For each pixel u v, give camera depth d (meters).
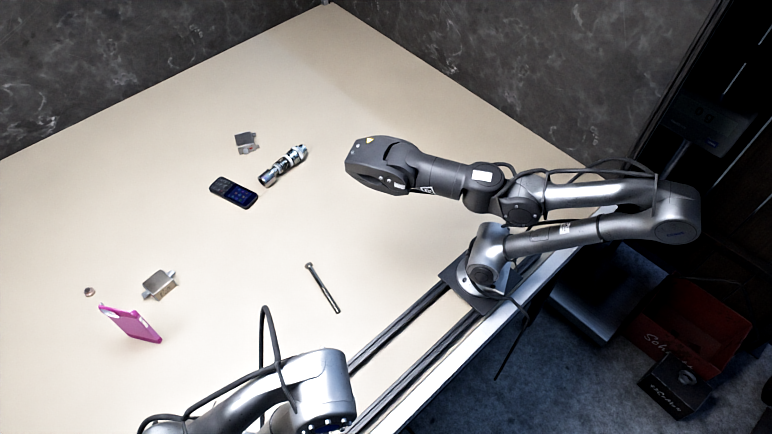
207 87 1.481
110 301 1.072
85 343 1.017
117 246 1.154
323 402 0.493
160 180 1.270
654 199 0.728
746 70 1.414
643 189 0.731
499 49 1.299
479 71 1.401
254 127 1.384
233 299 1.076
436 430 1.723
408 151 0.860
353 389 0.965
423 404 0.974
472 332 1.041
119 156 1.318
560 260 1.140
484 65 1.373
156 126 1.384
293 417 0.501
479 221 1.200
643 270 2.098
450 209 1.220
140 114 1.412
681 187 0.734
